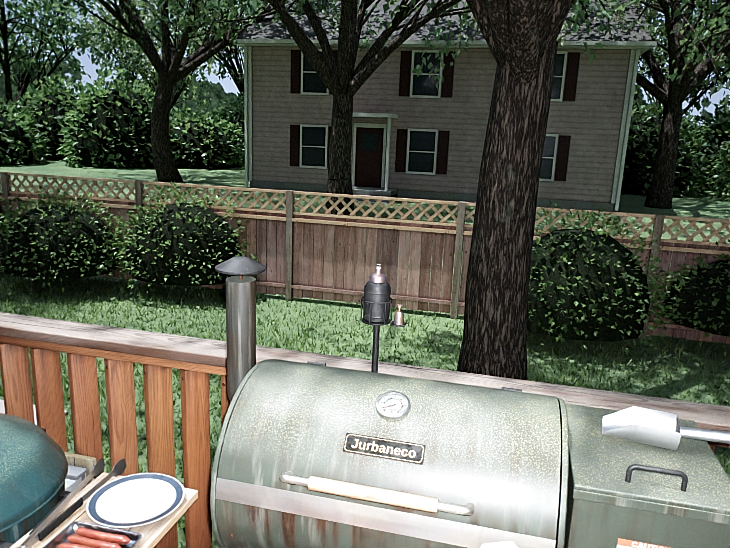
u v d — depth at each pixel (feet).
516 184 15.420
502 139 15.327
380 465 4.161
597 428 4.619
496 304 16.122
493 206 15.731
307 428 4.368
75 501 5.252
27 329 7.033
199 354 6.509
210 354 6.494
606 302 21.233
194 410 6.865
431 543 4.053
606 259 21.442
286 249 27.360
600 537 3.909
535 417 4.282
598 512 3.876
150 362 6.783
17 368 7.423
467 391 4.609
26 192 30.196
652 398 5.830
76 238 26.180
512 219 15.669
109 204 29.083
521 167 15.315
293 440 4.337
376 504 4.105
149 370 6.818
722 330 21.809
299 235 27.186
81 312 24.965
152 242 26.306
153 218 26.787
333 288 27.350
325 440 4.301
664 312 22.614
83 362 7.143
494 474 4.013
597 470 4.033
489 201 15.770
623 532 3.864
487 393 4.590
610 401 5.726
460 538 3.970
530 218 15.857
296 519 4.275
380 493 3.895
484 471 4.031
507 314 16.195
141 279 26.889
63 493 5.494
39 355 7.197
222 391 6.668
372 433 4.282
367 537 4.165
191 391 6.788
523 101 14.985
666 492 3.811
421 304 26.495
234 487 4.335
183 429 6.908
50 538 4.778
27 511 5.010
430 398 4.495
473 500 3.979
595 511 3.879
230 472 4.354
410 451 4.160
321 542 4.282
